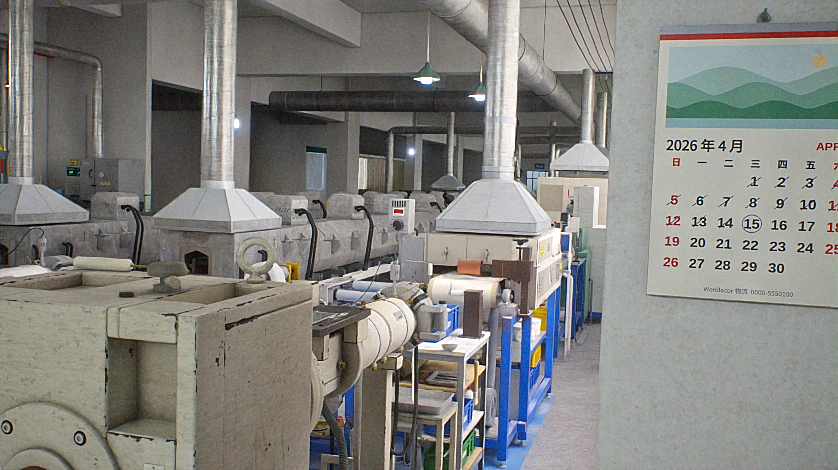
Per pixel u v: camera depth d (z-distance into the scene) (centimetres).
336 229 638.6
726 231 104.7
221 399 124.4
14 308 126.3
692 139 105.3
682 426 109.6
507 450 413.6
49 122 1149.9
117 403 124.7
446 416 316.6
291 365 148.3
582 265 801.7
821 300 101.8
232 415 128.0
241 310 129.1
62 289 157.9
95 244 571.2
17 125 525.5
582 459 429.2
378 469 275.2
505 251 439.4
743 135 103.4
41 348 125.2
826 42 100.0
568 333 687.6
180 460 118.7
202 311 120.2
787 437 105.7
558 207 1039.2
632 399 111.4
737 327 106.8
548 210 1043.3
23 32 522.8
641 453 111.4
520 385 444.6
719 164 104.5
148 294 135.8
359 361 225.1
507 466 414.6
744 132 103.4
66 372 124.0
